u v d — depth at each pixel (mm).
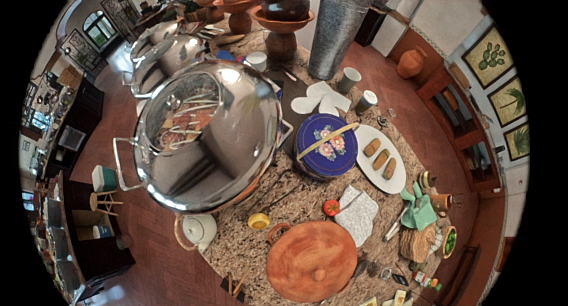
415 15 1003
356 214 434
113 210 1215
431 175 424
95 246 603
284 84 626
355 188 493
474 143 987
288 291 306
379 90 1789
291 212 472
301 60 682
